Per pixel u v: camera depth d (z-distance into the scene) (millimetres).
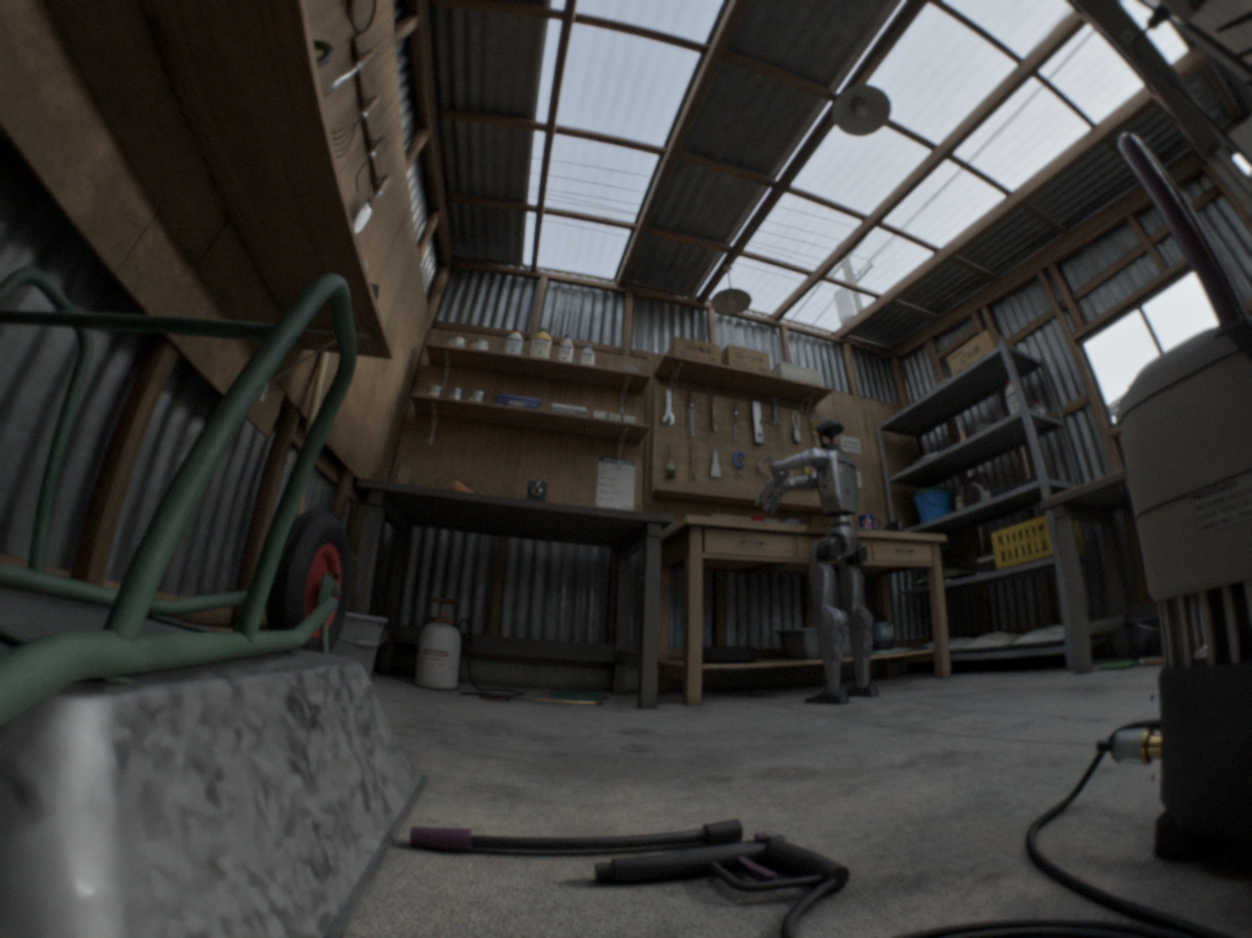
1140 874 199
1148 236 1591
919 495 2884
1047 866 266
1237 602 229
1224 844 172
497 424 2614
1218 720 195
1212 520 242
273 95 511
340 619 923
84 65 262
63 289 408
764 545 2146
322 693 433
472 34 1512
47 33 191
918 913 268
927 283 2971
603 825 542
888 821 494
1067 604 1661
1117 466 1806
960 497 2606
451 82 1758
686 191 2464
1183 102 814
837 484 2028
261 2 366
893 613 2940
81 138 312
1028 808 421
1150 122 1248
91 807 102
